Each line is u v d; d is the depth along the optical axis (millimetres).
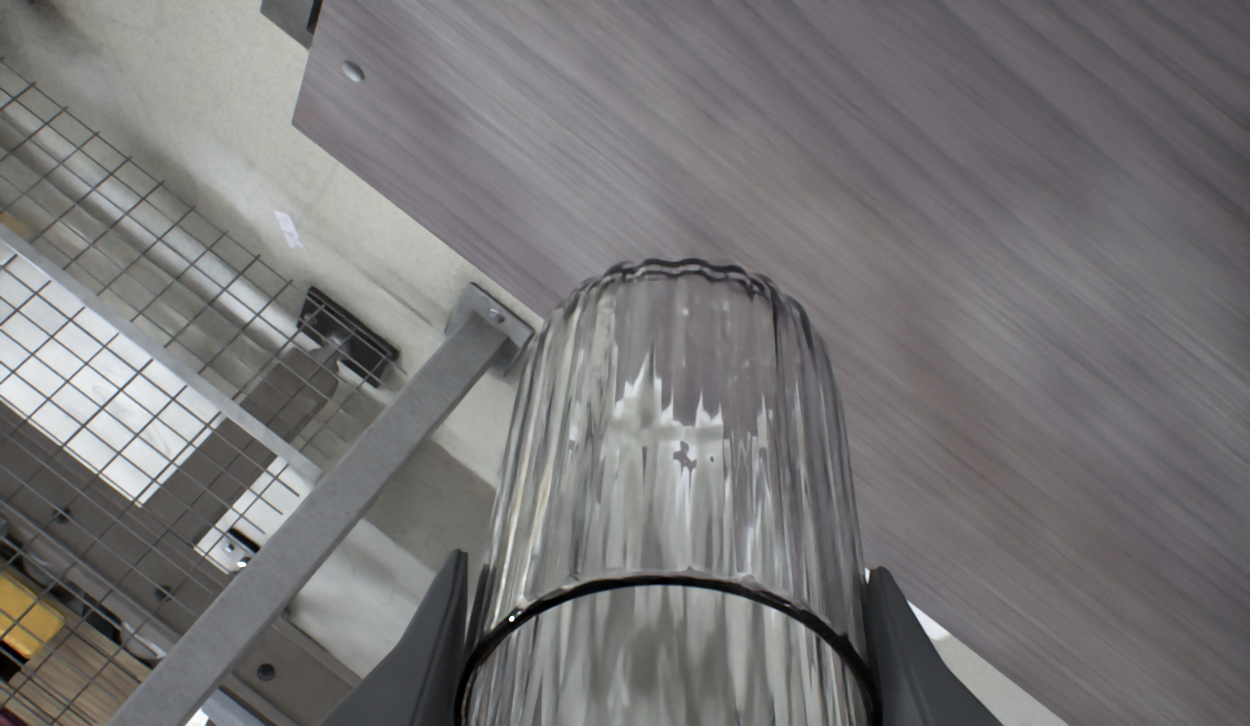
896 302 497
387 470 1774
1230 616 518
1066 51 395
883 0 415
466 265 1860
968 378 505
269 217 2038
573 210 556
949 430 529
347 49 562
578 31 489
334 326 2127
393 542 2591
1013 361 487
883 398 536
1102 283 444
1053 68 401
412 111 567
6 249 2603
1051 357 477
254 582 1665
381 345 2097
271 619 1662
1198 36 372
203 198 2100
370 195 1866
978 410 513
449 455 2247
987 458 528
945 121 433
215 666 1613
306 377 2074
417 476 2356
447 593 238
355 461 1765
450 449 2231
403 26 535
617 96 500
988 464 530
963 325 488
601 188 539
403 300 2001
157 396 2703
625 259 560
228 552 3048
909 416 535
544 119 529
